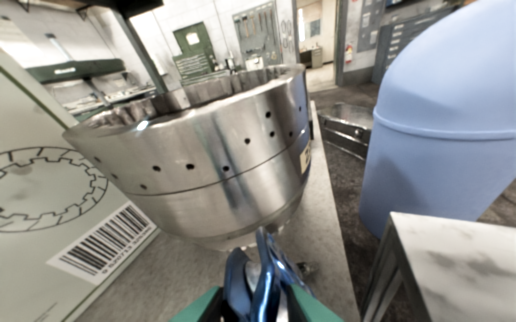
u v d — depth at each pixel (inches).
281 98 4.54
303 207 9.37
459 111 19.76
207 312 2.22
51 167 6.43
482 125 19.59
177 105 10.58
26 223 6.11
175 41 158.32
